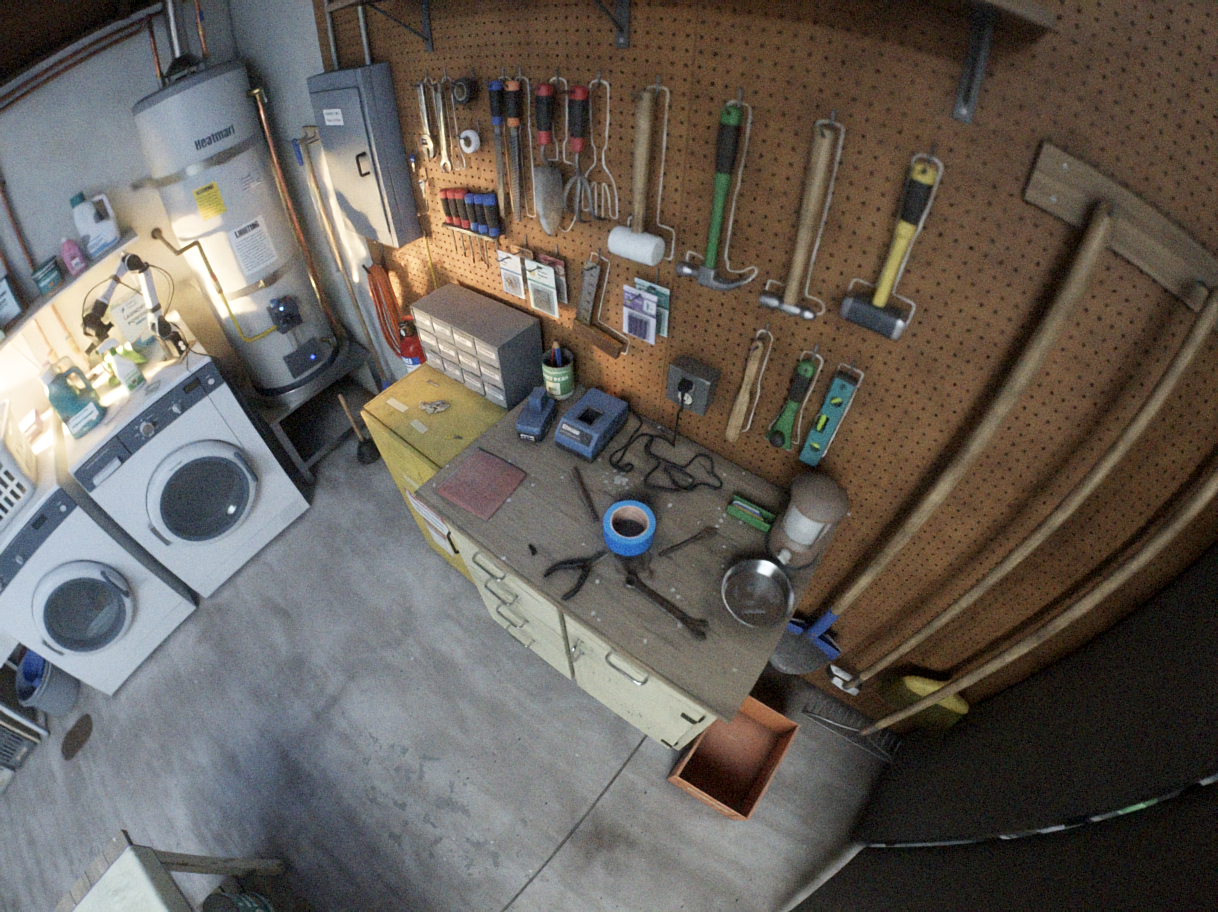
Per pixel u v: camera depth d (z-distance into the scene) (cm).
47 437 116.6
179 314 178.6
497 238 120.4
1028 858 51.1
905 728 144.3
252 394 203.7
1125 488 56.2
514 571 100.0
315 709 155.2
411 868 121.6
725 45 59.1
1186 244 30.4
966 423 73.7
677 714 106.4
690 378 103.5
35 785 94.8
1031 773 68.5
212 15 112.0
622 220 94.0
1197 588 44.3
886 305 67.9
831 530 106.2
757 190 73.2
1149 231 34.4
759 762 146.7
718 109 67.4
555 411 127.5
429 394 141.4
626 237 87.8
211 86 105.6
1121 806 37.5
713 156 73.6
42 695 113.2
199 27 96.7
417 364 172.6
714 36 58.9
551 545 104.2
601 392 124.2
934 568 97.1
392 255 158.6
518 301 132.1
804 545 93.8
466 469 116.9
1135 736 44.0
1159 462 49.1
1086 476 53.6
